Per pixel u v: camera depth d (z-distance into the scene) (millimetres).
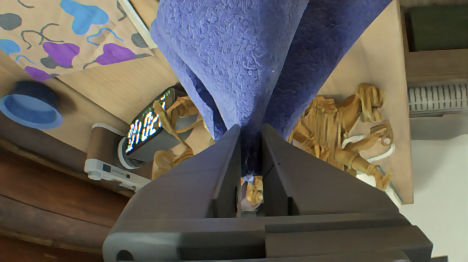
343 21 162
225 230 59
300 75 154
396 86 422
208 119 145
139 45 290
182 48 122
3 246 357
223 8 117
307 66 156
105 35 263
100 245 620
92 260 581
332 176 88
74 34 247
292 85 153
